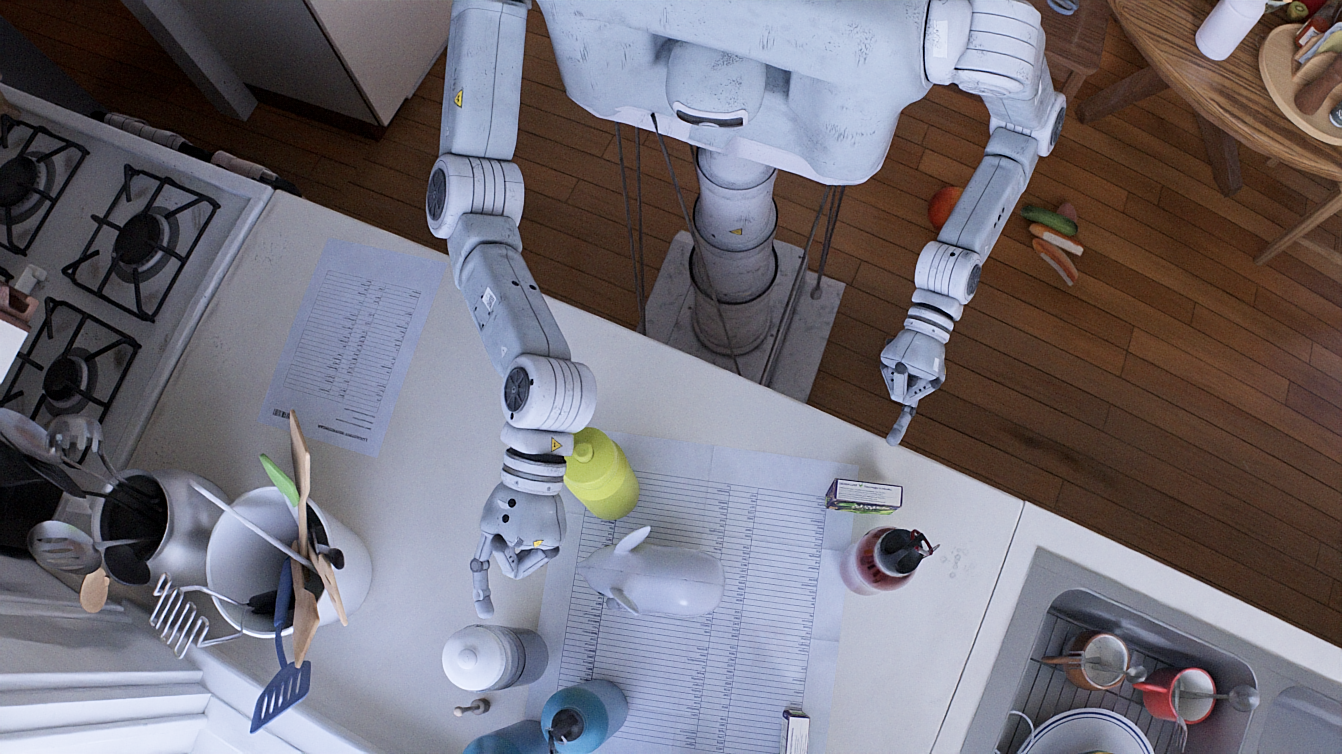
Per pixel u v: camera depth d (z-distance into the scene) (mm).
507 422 743
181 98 2243
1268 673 1029
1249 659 1033
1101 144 2233
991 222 1000
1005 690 1024
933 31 747
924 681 1030
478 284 800
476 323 798
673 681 1026
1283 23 1473
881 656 1036
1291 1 1386
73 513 996
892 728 1017
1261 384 2089
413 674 1021
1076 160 2218
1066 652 1164
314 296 1126
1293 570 1982
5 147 1160
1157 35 1447
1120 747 1144
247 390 1096
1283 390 2087
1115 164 2220
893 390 1026
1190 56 1440
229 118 2223
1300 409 2077
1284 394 2085
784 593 1050
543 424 730
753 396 1103
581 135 2204
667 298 1962
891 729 1017
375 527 1059
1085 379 2080
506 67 827
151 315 1119
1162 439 2050
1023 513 1076
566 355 769
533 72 2250
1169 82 1533
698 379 1106
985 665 1034
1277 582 1975
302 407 1091
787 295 1852
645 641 1035
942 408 2057
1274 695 1023
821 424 1096
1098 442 2045
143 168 1189
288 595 925
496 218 844
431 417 1091
